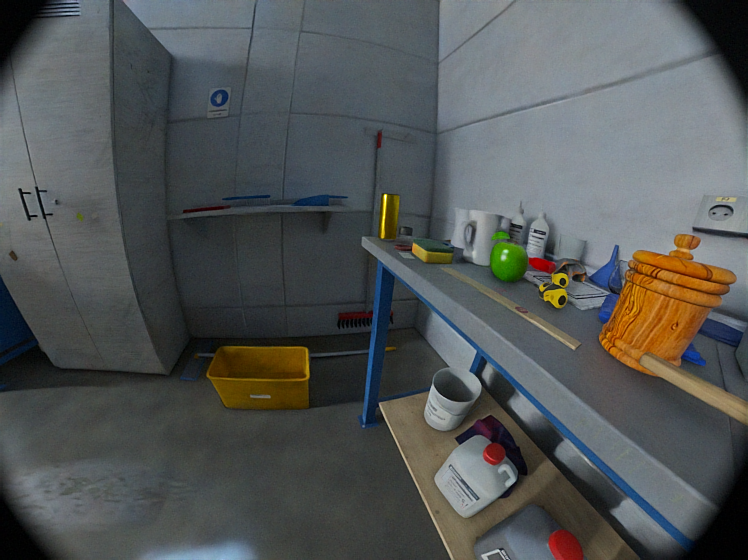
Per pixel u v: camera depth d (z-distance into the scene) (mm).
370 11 881
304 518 491
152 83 633
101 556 229
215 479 545
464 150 1110
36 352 729
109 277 685
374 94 1142
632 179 358
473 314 249
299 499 555
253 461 665
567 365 149
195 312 1309
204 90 845
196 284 1253
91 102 424
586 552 251
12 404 436
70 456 397
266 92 971
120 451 495
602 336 173
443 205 1392
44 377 617
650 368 103
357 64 1032
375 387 851
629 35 256
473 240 471
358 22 902
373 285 1616
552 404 132
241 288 1361
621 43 278
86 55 353
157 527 339
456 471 441
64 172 467
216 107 908
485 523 377
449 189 1309
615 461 75
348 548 413
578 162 509
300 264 1424
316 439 834
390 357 1464
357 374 1290
